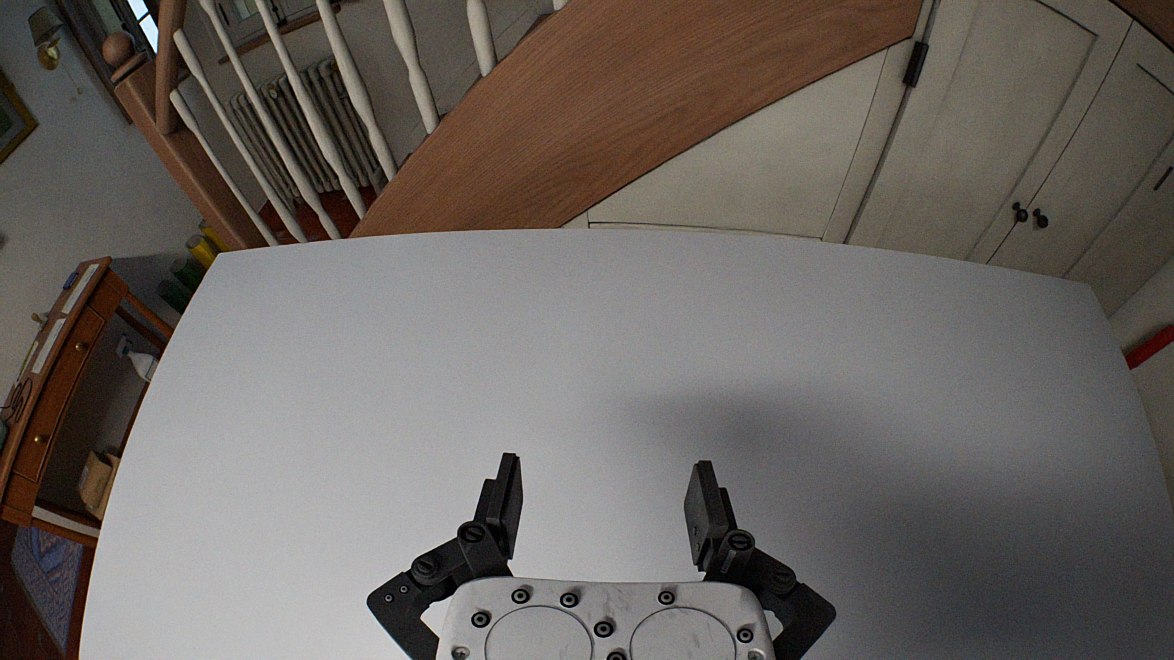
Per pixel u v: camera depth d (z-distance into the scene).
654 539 0.383
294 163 0.691
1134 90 0.246
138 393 1.187
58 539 0.906
